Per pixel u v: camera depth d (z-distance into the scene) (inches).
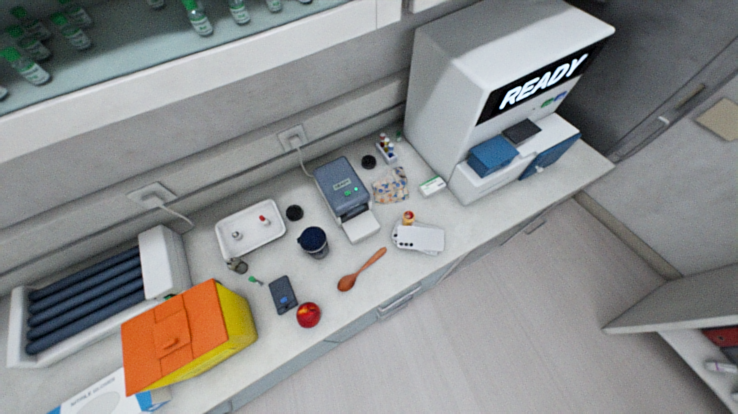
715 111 44.85
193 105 28.00
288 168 40.95
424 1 17.03
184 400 27.98
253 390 41.80
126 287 30.57
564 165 39.09
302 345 29.66
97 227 31.63
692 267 58.50
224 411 43.90
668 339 49.38
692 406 52.77
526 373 56.63
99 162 28.08
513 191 37.49
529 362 57.50
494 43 27.08
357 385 57.02
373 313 43.63
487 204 36.73
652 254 63.88
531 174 38.01
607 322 60.40
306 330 30.34
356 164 41.28
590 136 42.56
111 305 29.74
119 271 31.75
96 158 27.65
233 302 27.52
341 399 56.06
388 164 40.58
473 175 32.66
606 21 34.91
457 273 66.90
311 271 33.52
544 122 35.54
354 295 31.85
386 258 33.80
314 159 42.20
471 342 59.68
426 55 29.51
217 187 37.08
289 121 33.92
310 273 33.41
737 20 25.85
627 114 37.24
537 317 61.46
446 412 54.22
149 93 13.64
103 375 29.50
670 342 49.29
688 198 53.87
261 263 34.40
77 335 29.74
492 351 58.71
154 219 36.25
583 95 40.88
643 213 62.10
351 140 43.07
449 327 61.26
